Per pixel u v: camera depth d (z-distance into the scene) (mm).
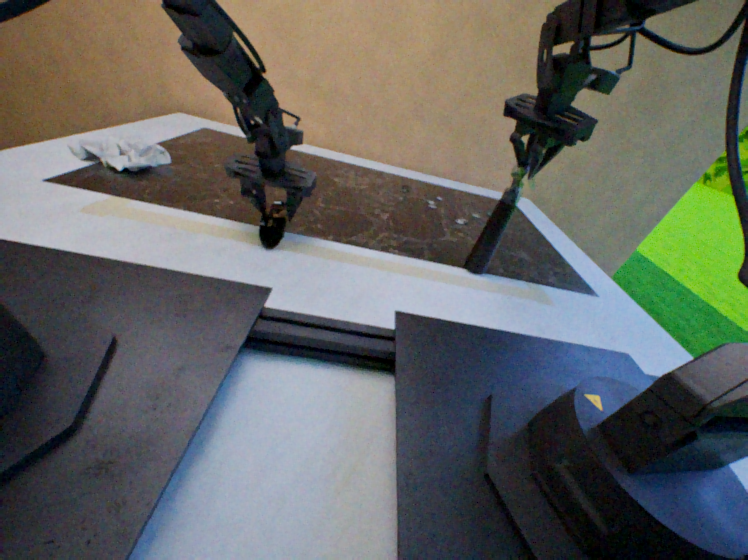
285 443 283
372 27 935
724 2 893
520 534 225
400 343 358
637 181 1213
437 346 369
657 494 198
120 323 294
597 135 1112
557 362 397
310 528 238
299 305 432
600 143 1129
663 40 318
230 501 240
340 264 539
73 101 1075
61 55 995
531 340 421
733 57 970
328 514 248
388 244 637
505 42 952
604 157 1159
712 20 917
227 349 298
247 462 264
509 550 220
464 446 275
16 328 219
